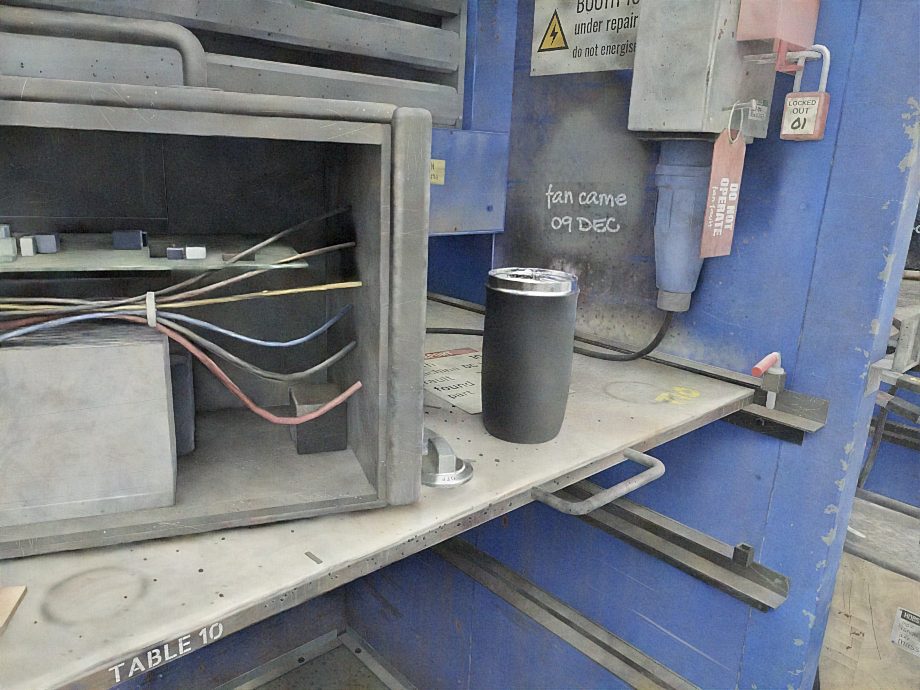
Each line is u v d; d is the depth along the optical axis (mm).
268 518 452
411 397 452
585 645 1074
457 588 1340
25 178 529
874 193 702
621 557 1024
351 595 1663
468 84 991
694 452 906
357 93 879
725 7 660
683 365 868
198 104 372
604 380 827
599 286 980
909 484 2032
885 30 674
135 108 363
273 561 432
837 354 752
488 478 558
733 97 708
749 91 728
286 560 434
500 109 1030
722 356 856
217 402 627
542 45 989
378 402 458
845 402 753
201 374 615
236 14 756
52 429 419
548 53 983
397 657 1546
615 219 944
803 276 770
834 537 796
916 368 1968
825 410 767
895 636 956
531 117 1027
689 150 740
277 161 590
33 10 417
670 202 763
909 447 2011
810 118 667
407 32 910
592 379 829
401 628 1515
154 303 411
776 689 865
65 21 422
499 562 1231
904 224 707
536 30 993
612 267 959
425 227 425
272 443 563
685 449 916
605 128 934
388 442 462
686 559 907
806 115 669
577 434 658
